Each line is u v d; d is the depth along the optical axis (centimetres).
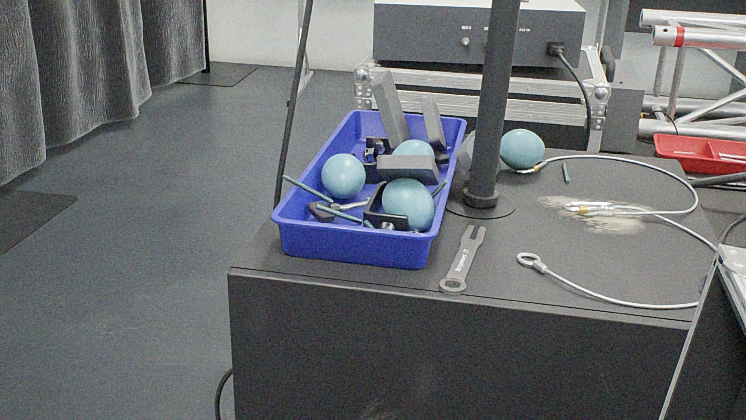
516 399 84.9
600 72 143.4
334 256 87.9
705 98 388.9
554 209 103.7
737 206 162.6
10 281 203.9
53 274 207.9
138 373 169.5
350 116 122.2
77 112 289.6
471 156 105.6
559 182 112.6
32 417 155.3
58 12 269.4
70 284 203.4
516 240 94.8
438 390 86.3
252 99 363.5
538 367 82.7
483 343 82.8
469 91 138.7
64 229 232.8
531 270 87.9
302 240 87.5
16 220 236.3
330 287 83.6
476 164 100.9
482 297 82.3
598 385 82.3
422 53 139.4
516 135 112.3
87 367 170.9
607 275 87.3
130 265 213.7
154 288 202.8
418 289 83.4
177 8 360.1
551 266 88.9
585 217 101.6
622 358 80.4
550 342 81.3
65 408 158.1
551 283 85.3
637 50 385.7
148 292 200.9
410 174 94.0
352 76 407.7
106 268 211.8
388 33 138.3
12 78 248.8
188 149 299.2
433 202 94.2
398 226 92.6
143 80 336.4
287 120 99.3
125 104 311.4
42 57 269.8
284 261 88.0
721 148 189.7
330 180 100.1
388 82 111.9
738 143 188.5
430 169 90.7
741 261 58.4
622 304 81.3
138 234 231.2
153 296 199.1
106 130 316.8
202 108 348.2
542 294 83.0
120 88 308.4
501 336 82.1
